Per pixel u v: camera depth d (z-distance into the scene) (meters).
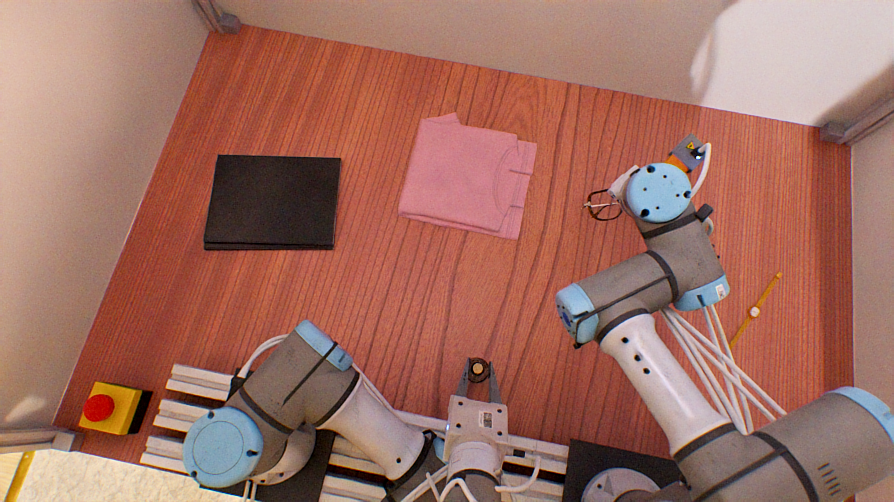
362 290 0.943
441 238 0.972
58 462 1.678
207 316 0.928
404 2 0.946
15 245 0.742
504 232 0.971
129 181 0.946
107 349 0.910
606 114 1.049
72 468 1.673
